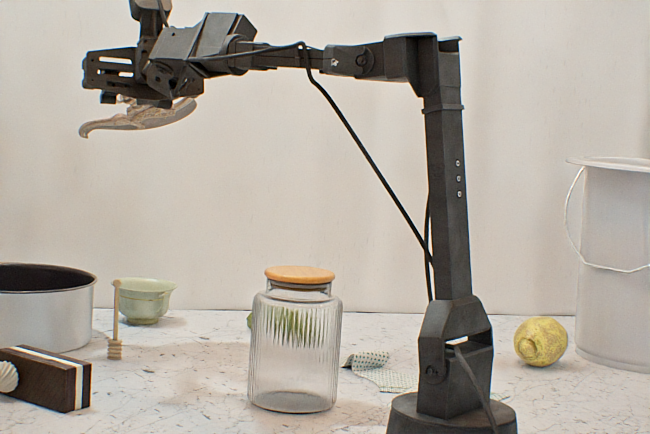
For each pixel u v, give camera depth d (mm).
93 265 1889
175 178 1900
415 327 1914
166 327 1785
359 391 1486
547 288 2095
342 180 1976
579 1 2040
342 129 1964
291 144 1946
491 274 2071
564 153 2070
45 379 1316
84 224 1878
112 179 1877
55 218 1861
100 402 1357
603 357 1727
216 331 1781
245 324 1847
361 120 1973
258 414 1353
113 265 1895
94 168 1870
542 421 1405
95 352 1596
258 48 1229
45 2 1813
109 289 1898
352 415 1375
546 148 2059
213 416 1332
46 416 1289
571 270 2106
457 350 1069
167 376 1495
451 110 1117
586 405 1494
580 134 2075
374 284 2016
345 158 1973
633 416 1456
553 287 2099
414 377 1569
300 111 1942
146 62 1387
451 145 1115
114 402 1361
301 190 1958
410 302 2034
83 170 1867
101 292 1896
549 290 2097
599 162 1682
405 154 1996
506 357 1739
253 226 1950
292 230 1964
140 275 1913
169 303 1923
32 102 1829
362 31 1953
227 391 1443
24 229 1850
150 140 1888
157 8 1399
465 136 2018
